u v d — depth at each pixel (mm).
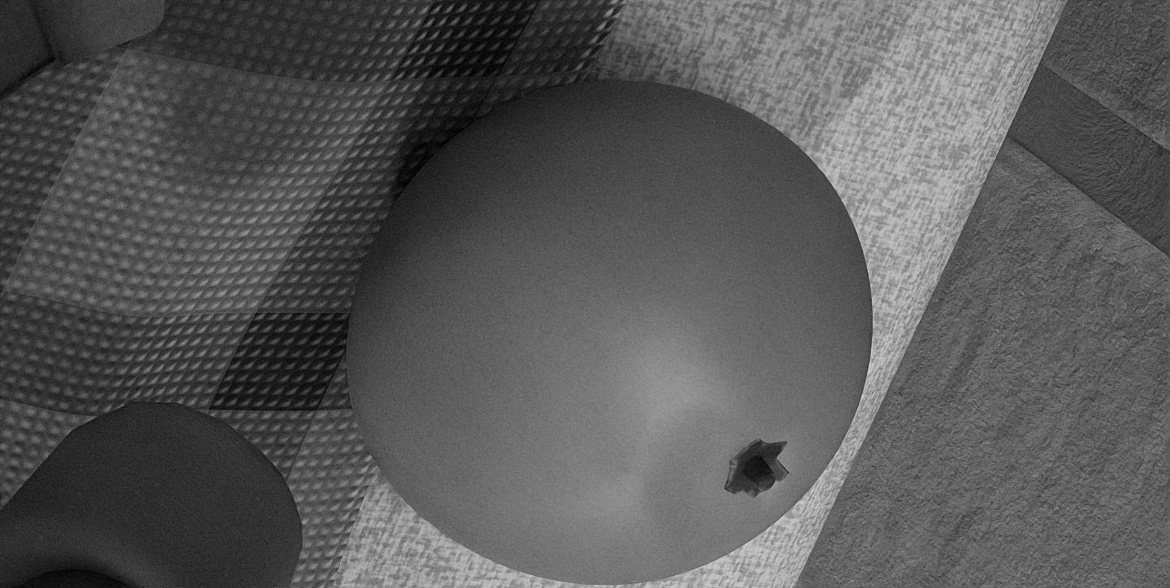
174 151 279
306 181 288
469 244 266
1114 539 414
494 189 267
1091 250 423
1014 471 432
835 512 465
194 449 246
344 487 312
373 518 318
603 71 300
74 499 238
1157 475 408
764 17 306
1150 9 419
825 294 268
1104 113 426
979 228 444
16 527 238
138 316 286
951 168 330
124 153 278
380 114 289
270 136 282
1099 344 420
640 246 261
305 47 279
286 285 295
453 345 265
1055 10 327
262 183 285
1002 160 441
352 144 289
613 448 261
